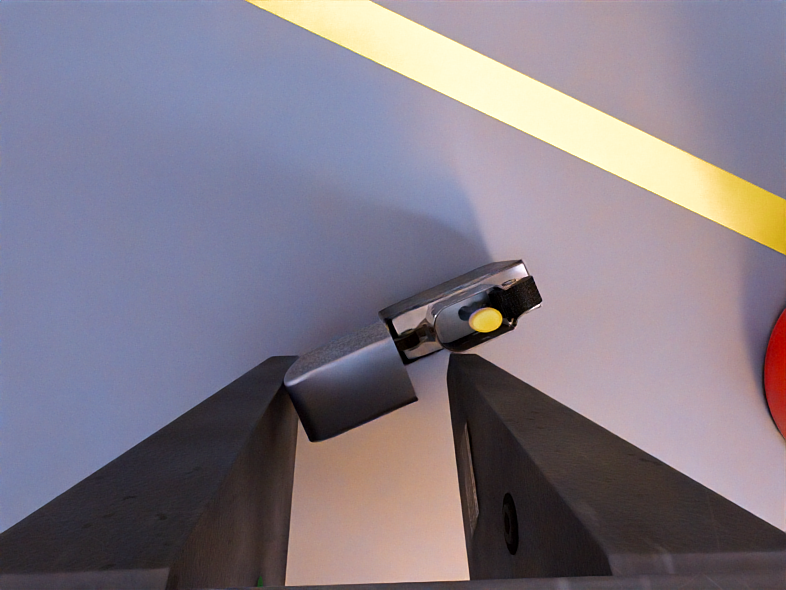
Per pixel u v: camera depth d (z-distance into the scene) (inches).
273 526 4.07
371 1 6.84
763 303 7.30
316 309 6.90
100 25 6.64
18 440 6.70
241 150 6.79
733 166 7.22
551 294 7.10
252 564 3.32
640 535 2.14
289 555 6.96
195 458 2.93
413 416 7.02
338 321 6.93
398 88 6.90
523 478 3.06
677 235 7.20
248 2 6.75
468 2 6.93
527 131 7.02
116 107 6.67
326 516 6.98
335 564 7.01
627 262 7.16
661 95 7.13
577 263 7.12
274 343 6.88
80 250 6.69
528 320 7.09
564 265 7.11
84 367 6.73
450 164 6.97
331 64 6.84
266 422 3.81
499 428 3.61
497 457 3.67
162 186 6.74
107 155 6.68
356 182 6.90
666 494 2.50
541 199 7.06
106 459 6.78
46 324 6.69
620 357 7.19
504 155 7.01
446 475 7.07
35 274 6.66
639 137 7.12
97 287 6.72
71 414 6.74
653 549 2.04
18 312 6.66
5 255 6.63
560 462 2.86
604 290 7.15
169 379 6.80
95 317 6.72
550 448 3.06
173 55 6.70
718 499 2.46
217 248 6.80
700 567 1.99
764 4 7.19
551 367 7.13
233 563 2.85
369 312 6.95
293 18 6.78
